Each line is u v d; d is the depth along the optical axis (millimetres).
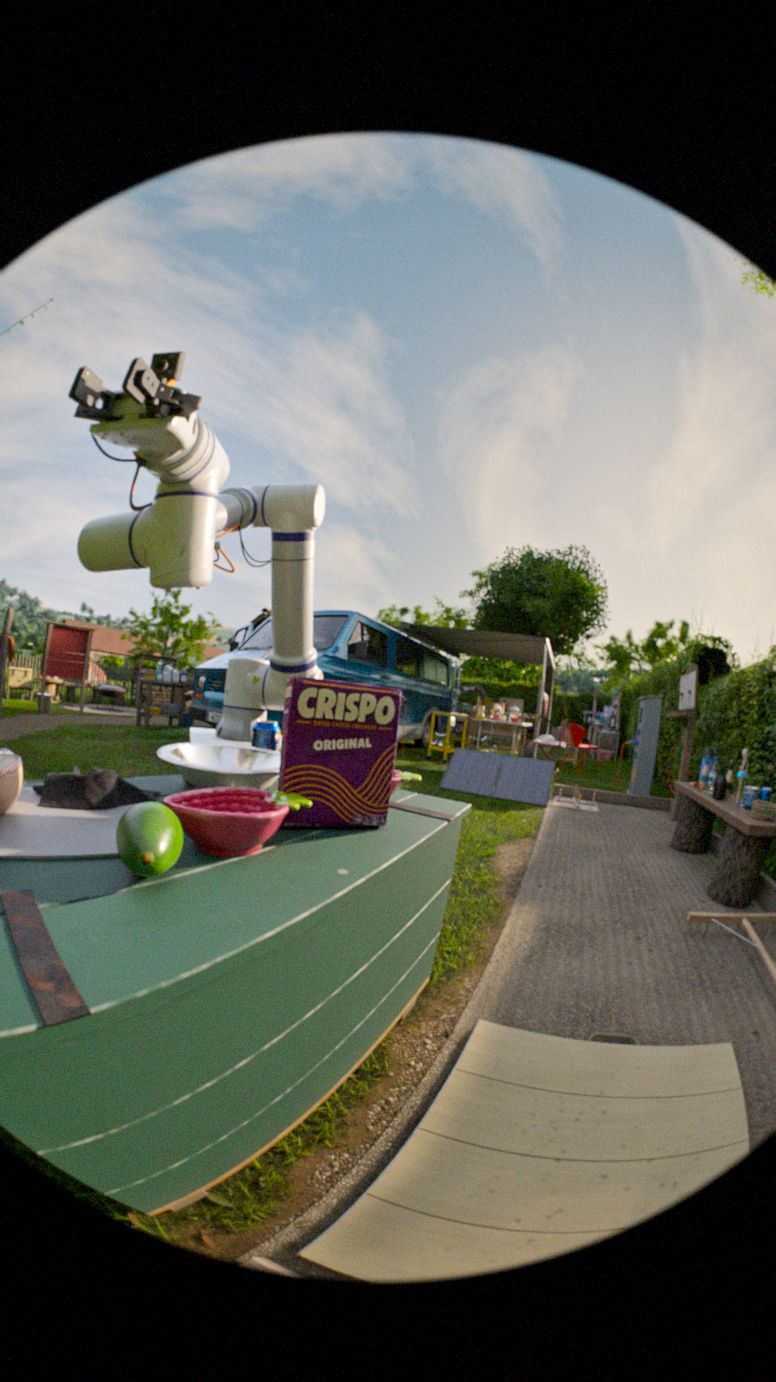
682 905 1057
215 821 339
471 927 1093
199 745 645
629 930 964
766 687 1503
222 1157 145
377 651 7571
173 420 221
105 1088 89
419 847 488
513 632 10419
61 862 235
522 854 1814
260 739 739
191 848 355
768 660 1619
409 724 5882
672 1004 525
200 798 402
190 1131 131
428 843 520
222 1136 159
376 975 446
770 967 415
